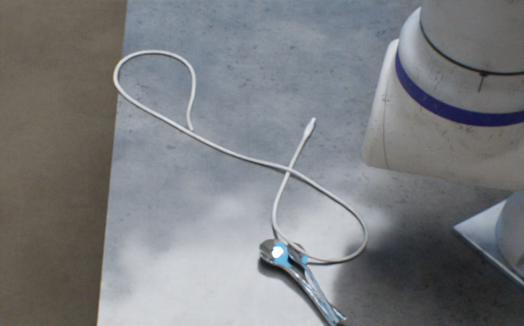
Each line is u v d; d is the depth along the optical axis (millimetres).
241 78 1420
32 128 2425
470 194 1283
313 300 1152
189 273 1177
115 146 1316
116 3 2781
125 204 1247
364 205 1263
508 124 963
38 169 2332
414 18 981
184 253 1197
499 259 1195
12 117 2449
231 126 1351
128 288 1158
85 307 2068
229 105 1380
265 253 1183
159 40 1471
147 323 1125
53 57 2611
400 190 1283
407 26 978
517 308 1160
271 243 1191
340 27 1510
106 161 2359
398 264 1199
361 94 1407
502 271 1192
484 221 1236
